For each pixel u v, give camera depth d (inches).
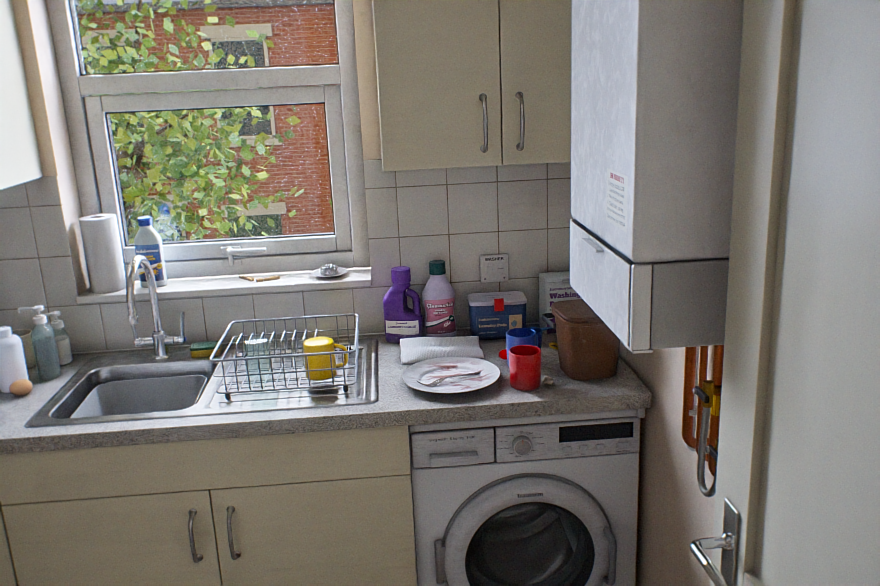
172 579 79.14
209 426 74.10
